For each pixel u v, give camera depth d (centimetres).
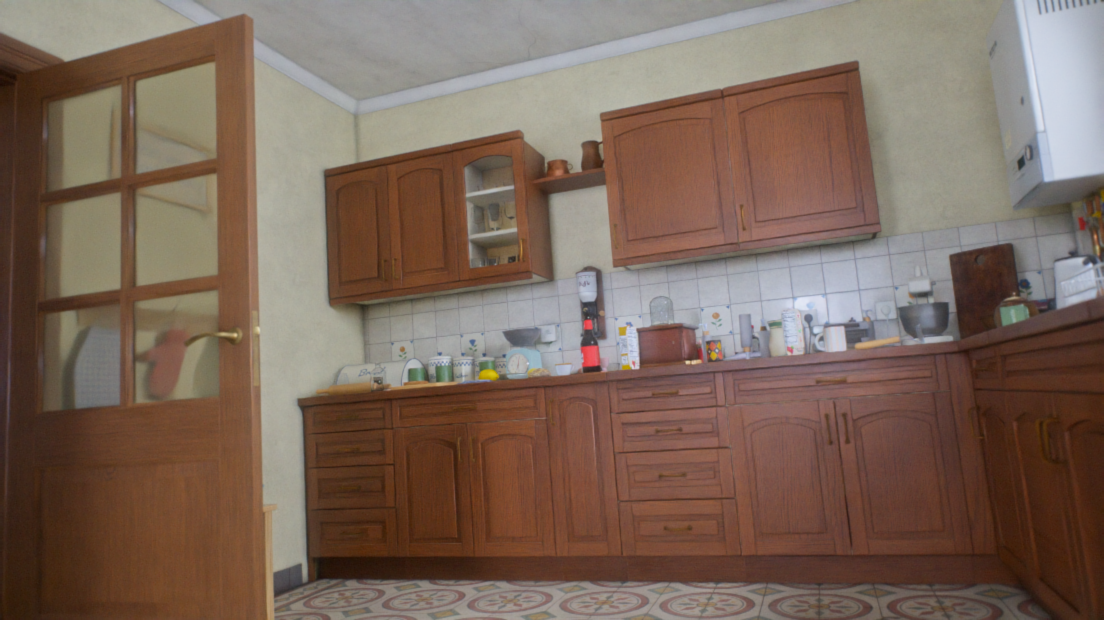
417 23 367.8
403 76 424.1
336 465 368.9
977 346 246.1
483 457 344.1
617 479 320.9
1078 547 176.0
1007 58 272.8
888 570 288.8
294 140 399.2
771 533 298.1
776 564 302.7
